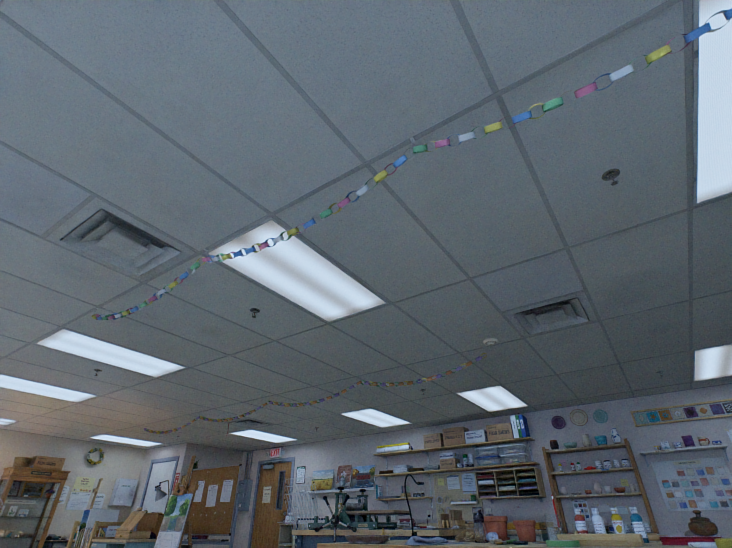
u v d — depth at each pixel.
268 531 7.458
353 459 7.106
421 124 1.648
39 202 2.032
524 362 4.038
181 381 4.525
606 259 2.486
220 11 1.284
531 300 2.935
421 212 2.110
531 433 5.664
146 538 5.060
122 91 1.517
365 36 1.349
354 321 3.220
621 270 2.592
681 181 1.926
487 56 1.411
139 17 1.297
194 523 5.833
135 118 1.618
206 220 2.157
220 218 2.143
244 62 1.425
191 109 1.584
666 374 4.394
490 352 3.804
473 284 2.734
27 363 4.009
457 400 5.243
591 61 1.427
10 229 2.214
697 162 1.821
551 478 5.071
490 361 4.010
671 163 1.829
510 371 4.270
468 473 5.887
